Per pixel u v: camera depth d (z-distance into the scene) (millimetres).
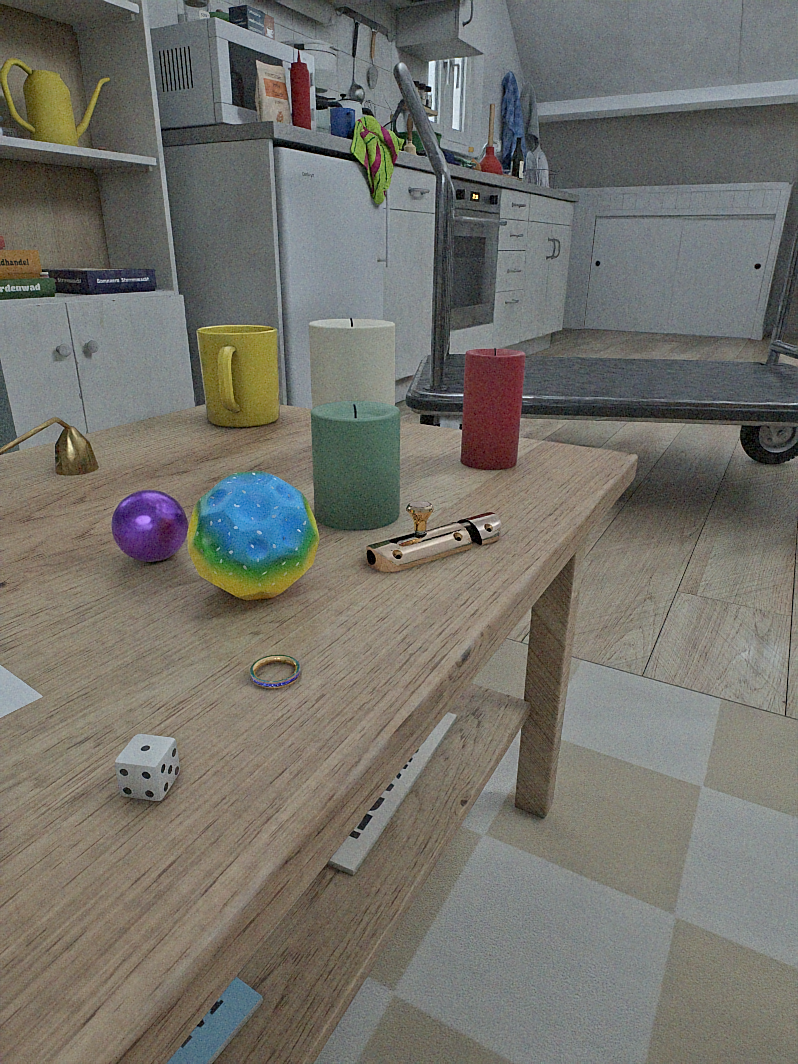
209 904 197
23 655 315
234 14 1985
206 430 704
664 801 794
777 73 3971
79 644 324
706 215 4922
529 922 650
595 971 606
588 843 737
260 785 240
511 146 4301
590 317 5553
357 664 311
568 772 837
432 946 627
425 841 549
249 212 1925
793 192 4684
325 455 444
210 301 2101
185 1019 183
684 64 4096
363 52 2999
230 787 239
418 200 2551
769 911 663
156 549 391
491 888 684
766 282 4868
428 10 3075
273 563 338
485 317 3315
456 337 3072
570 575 641
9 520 469
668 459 2120
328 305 2162
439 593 375
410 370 2759
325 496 456
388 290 2493
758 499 1785
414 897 514
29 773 245
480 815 772
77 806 231
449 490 536
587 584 1323
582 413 1524
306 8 2541
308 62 2157
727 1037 556
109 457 611
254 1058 401
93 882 203
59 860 210
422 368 1874
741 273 4960
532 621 680
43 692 289
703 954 622
